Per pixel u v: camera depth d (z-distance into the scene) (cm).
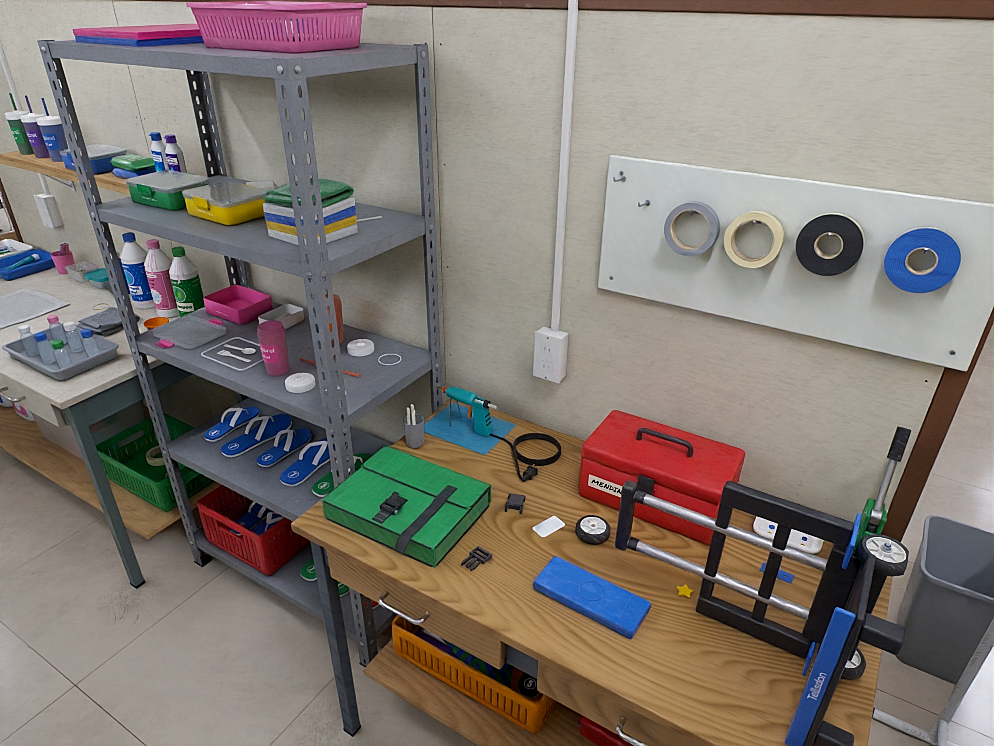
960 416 310.4
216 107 187.9
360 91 159.2
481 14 135.0
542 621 118.4
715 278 131.2
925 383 120.3
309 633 204.8
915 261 111.8
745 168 121.0
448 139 151.8
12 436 265.8
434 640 177.6
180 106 195.9
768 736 100.3
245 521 226.3
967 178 104.4
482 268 162.4
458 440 165.1
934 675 192.5
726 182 122.4
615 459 137.5
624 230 137.1
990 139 100.8
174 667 194.3
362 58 127.6
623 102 127.5
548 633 116.2
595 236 142.7
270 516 223.7
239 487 189.0
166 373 207.6
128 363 198.4
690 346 141.9
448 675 169.7
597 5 122.1
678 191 127.8
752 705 104.6
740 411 142.1
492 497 147.0
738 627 116.4
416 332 183.9
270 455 199.0
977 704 185.3
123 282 180.7
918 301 114.1
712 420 146.6
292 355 178.2
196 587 220.2
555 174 141.5
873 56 104.1
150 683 189.8
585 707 114.4
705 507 130.7
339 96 163.1
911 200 108.4
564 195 141.1
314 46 127.8
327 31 129.0
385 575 128.3
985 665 196.0
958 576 201.8
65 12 205.7
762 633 114.1
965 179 104.6
